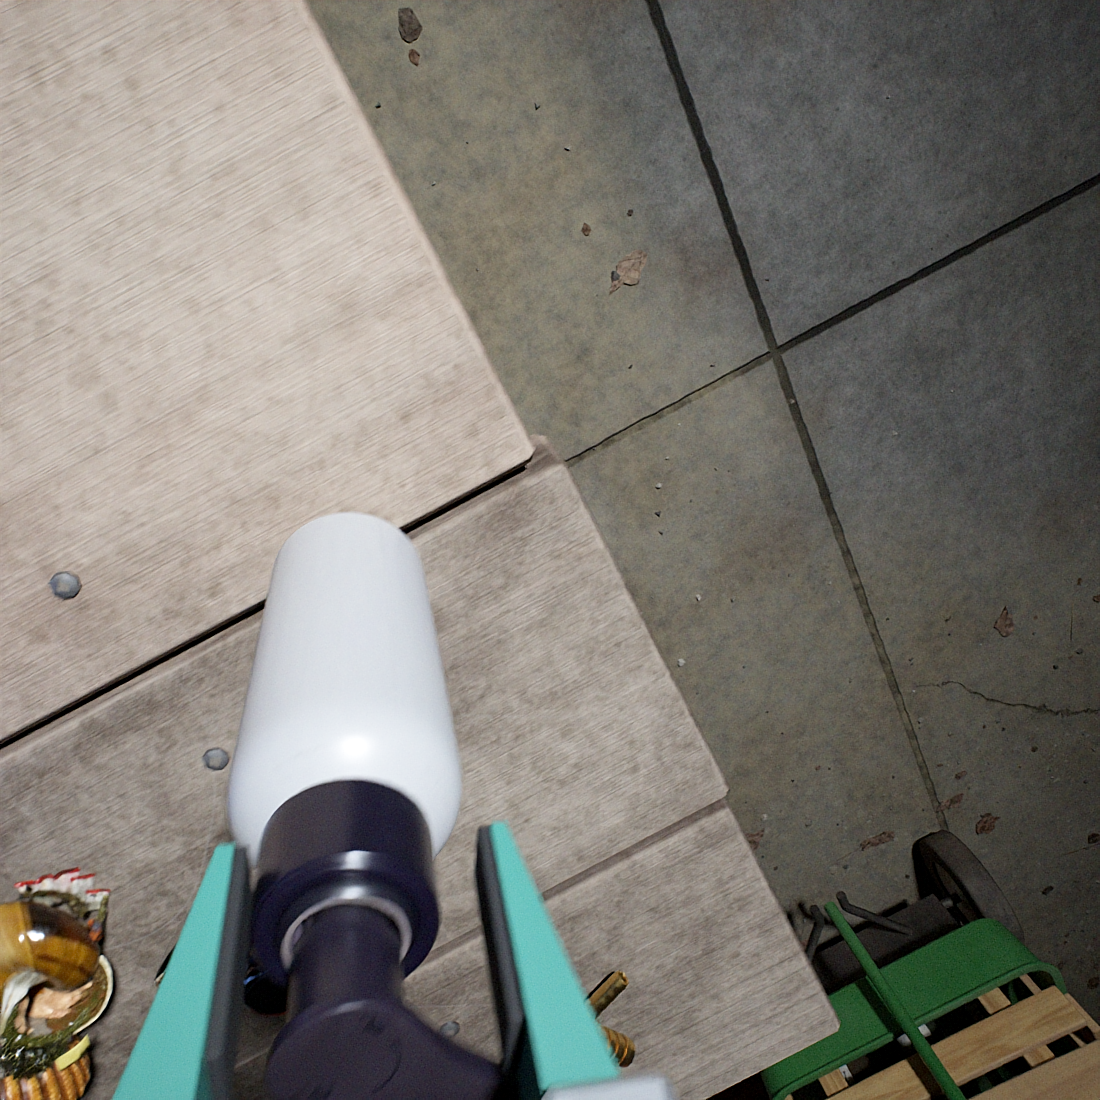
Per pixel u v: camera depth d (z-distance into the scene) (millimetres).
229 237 208
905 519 1233
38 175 196
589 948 325
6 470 219
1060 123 1052
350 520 229
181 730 257
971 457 1213
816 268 1064
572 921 318
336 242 213
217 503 233
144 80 193
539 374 1049
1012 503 1257
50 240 202
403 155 929
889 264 1080
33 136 193
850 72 983
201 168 202
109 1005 292
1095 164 1081
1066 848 1577
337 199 210
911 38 981
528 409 1064
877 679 1338
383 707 149
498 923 120
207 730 259
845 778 1406
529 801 293
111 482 226
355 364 225
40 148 194
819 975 1389
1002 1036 1116
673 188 995
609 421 1090
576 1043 104
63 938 252
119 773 259
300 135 203
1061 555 1311
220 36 193
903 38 980
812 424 1146
